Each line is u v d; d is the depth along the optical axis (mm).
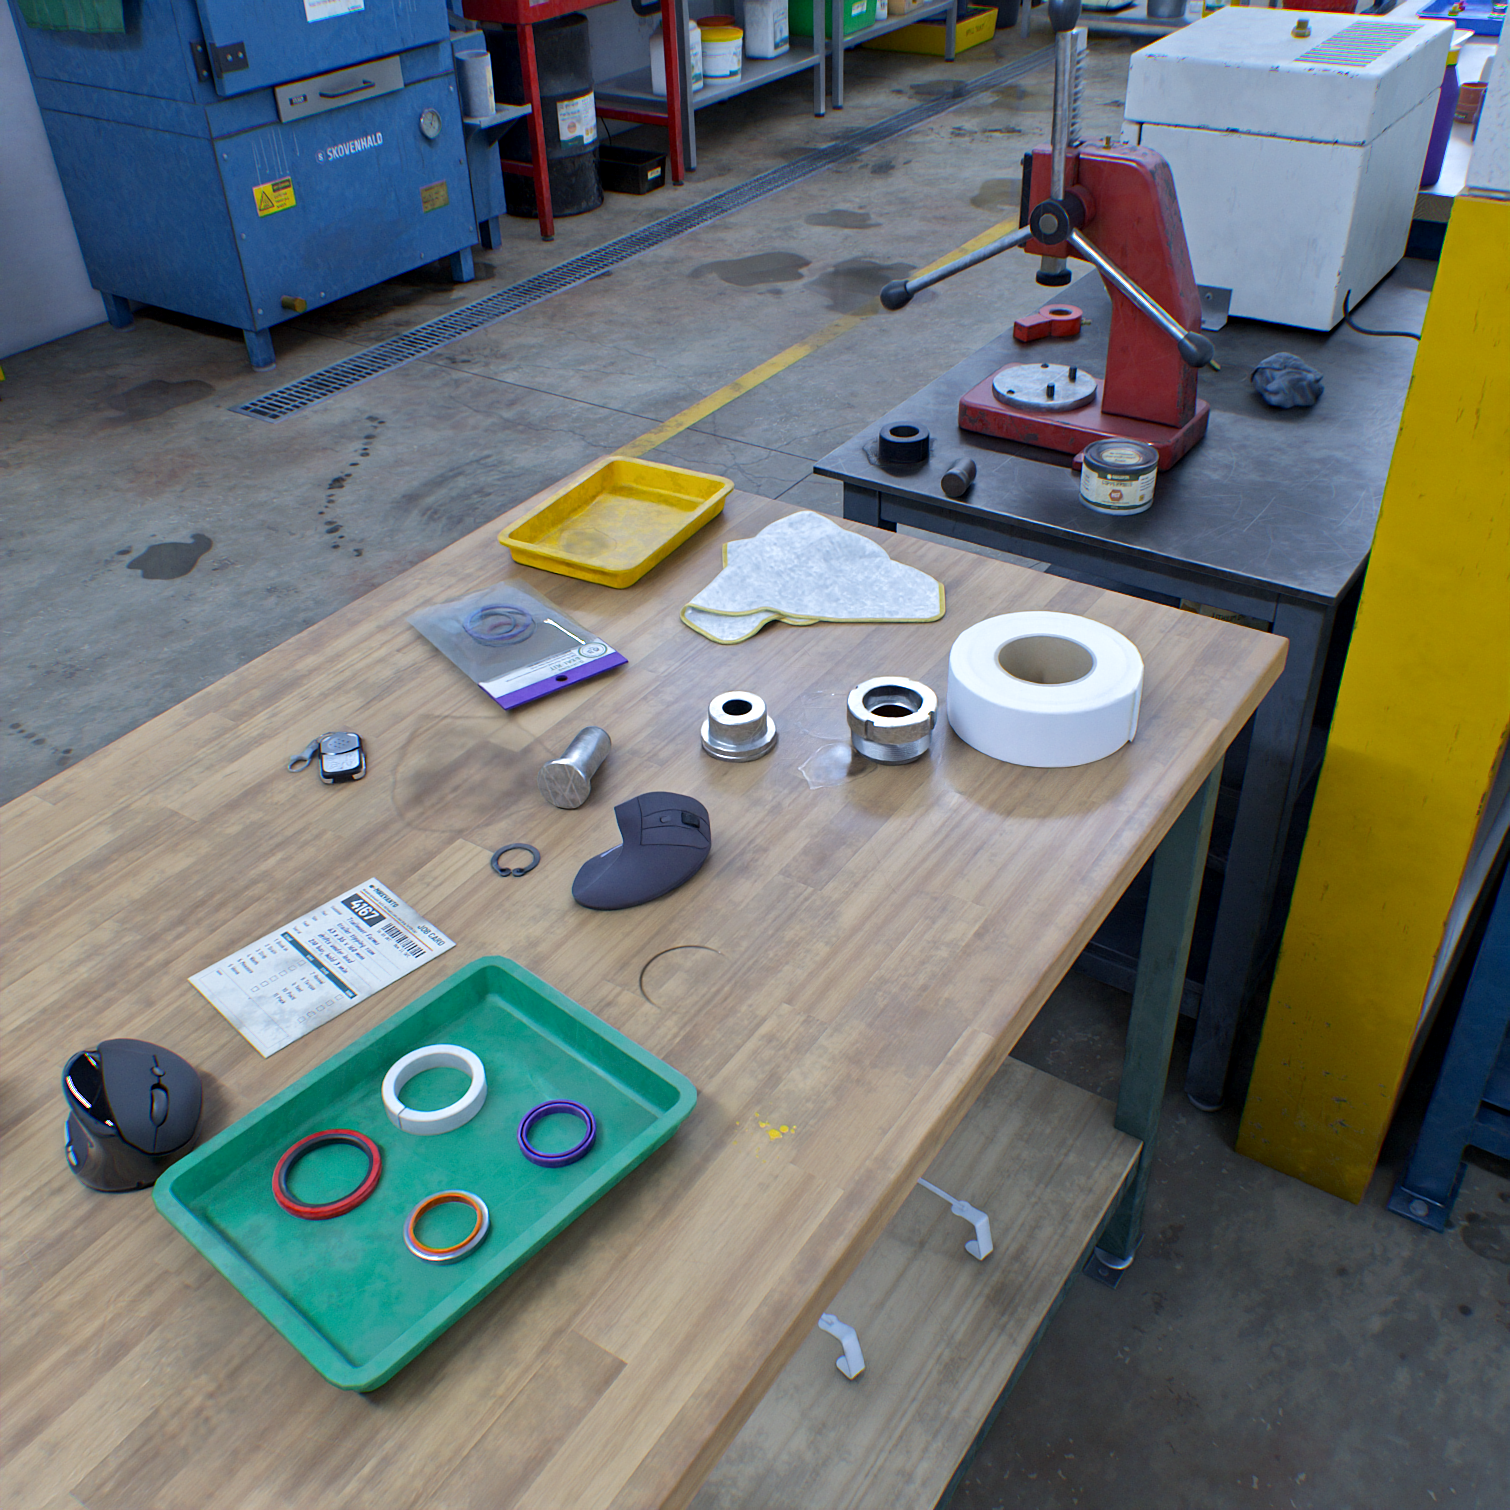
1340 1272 1833
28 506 3632
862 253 4982
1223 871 2105
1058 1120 1729
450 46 4465
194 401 4128
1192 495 1735
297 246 4227
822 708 1300
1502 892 1634
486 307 4663
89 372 4318
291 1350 819
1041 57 7221
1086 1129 1717
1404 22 2145
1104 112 6354
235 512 3577
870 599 1440
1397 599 1483
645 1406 786
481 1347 816
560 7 4882
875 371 4166
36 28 4071
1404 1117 2020
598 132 6225
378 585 3274
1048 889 1102
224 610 3205
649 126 6403
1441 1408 1692
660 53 5685
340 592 3253
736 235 5176
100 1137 883
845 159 5895
